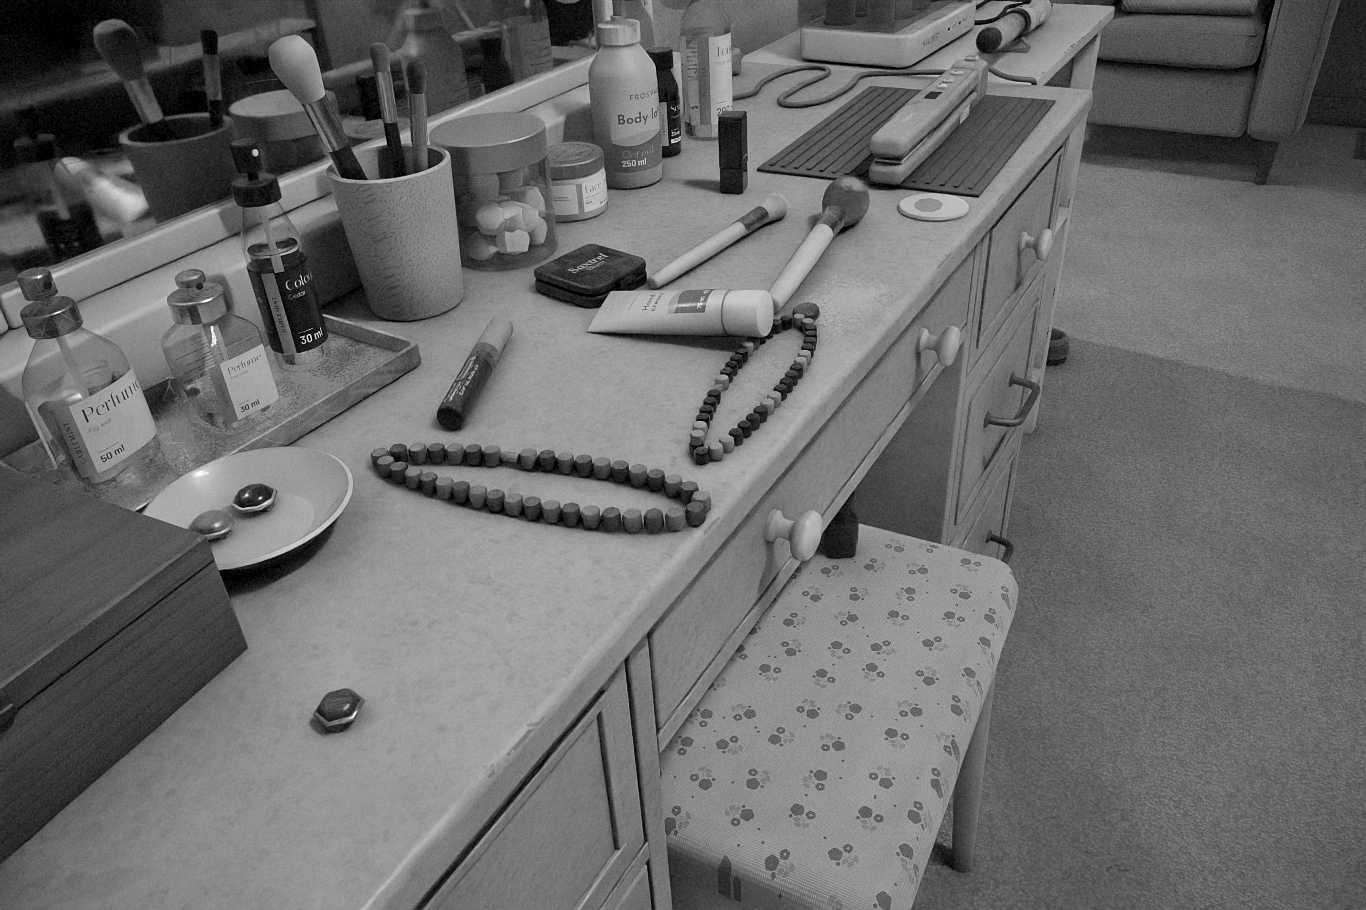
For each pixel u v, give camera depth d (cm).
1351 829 118.9
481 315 70.2
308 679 42.1
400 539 49.7
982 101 106.1
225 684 42.1
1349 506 168.5
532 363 64.0
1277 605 150.2
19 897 34.4
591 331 67.1
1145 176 302.0
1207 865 116.0
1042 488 177.0
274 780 37.9
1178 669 140.8
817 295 69.9
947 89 95.4
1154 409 196.1
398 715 40.2
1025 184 90.9
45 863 35.4
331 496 50.7
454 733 39.3
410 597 46.1
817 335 65.2
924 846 71.1
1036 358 182.8
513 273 76.0
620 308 66.9
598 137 88.5
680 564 47.6
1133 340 219.2
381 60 66.8
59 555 39.8
